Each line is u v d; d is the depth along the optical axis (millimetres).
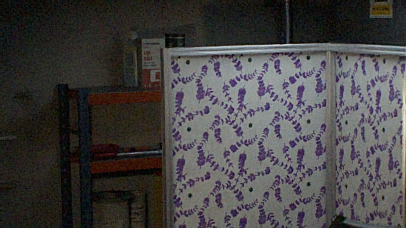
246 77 3638
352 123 3669
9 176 4134
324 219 3843
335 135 3788
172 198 3537
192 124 3570
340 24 4129
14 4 4066
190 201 3599
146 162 4033
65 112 4201
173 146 3548
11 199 4148
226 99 3615
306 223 3811
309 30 4670
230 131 3635
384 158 3480
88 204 3943
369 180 3582
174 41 4102
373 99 3524
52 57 4158
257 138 3684
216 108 3602
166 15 4355
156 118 4387
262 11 4554
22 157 4149
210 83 3581
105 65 4261
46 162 4195
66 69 4189
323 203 3833
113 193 4185
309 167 3790
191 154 3581
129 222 4147
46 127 4179
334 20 4722
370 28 3920
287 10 4381
